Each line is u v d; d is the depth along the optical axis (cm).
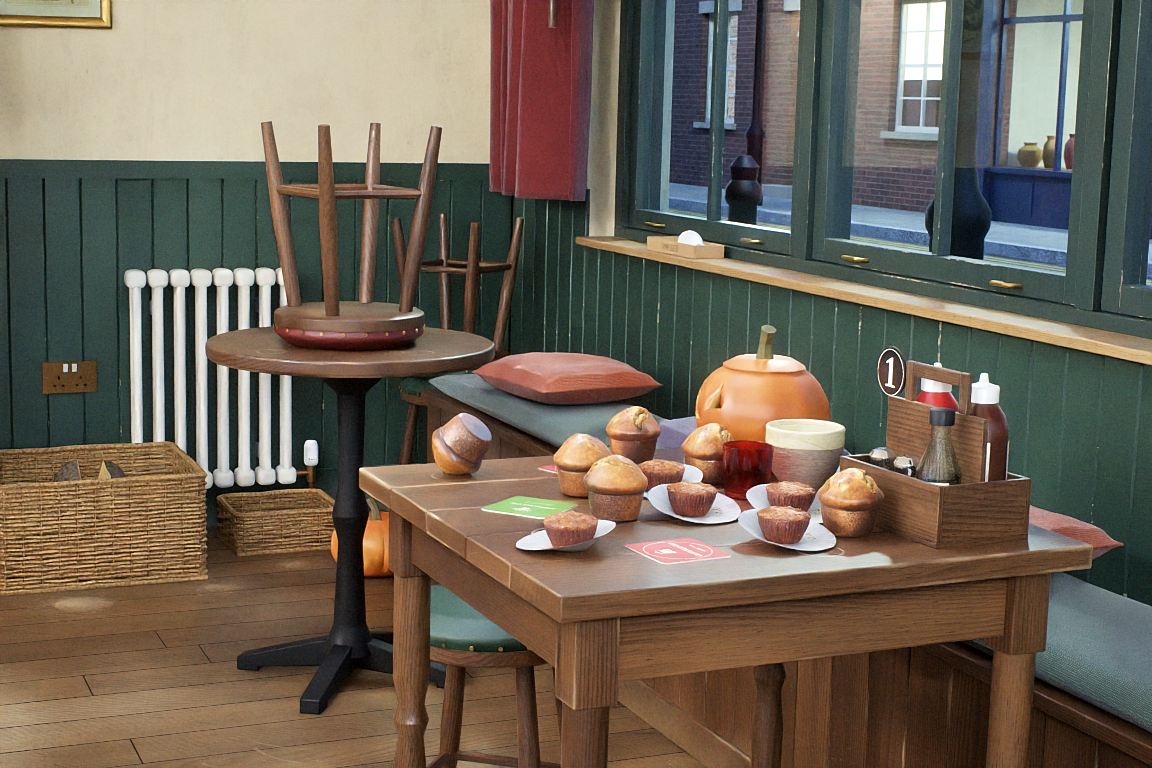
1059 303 328.4
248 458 515.7
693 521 223.7
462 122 536.0
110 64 494.3
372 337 364.9
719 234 446.5
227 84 507.4
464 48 532.8
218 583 464.2
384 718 367.2
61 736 352.6
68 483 449.7
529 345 537.9
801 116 405.0
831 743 303.3
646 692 367.7
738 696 333.0
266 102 512.4
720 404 266.7
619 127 493.8
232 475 514.5
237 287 517.3
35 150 490.0
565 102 472.4
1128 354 291.4
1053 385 314.0
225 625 428.1
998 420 219.6
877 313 364.2
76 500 451.1
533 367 435.7
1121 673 239.7
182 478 460.6
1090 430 305.5
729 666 206.2
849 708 297.7
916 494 217.5
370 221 388.1
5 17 480.5
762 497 232.6
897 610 214.6
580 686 196.9
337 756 345.6
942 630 217.7
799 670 312.1
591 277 494.1
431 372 358.8
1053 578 286.8
